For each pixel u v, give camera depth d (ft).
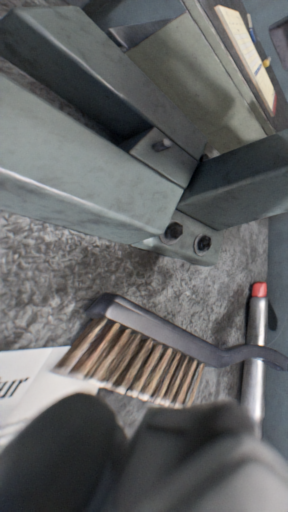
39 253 0.387
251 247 1.151
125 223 0.432
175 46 0.835
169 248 0.589
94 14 2.008
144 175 0.502
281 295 1.138
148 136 0.553
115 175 0.436
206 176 0.664
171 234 0.580
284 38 0.339
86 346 0.367
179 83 0.959
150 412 0.181
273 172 0.532
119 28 0.912
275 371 0.916
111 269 0.487
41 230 0.399
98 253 0.473
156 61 0.875
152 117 0.589
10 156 0.301
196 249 0.675
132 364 0.426
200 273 0.741
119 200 0.427
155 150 0.556
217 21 0.857
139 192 0.475
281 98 2.058
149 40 0.812
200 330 0.663
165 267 0.619
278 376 0.899
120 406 0.424
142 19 2.065
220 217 0.714
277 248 1.364
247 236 1.149
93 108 0.531
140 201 0.470
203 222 0.737
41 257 0.387
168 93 0.995
